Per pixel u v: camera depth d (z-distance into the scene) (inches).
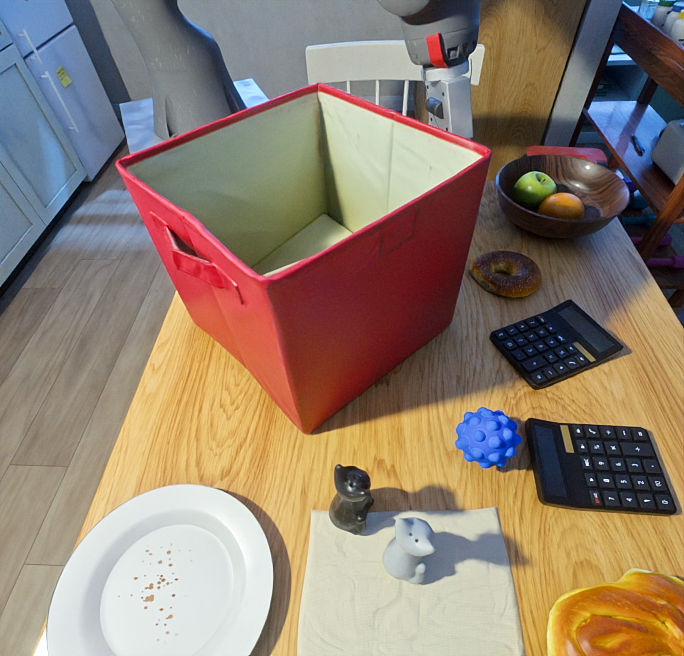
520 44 62.44
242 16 94.51
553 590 16.88
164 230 17.47
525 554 17.75
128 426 22.35
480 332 25.38
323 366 18.25
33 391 58.69
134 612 16.86
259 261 27.29
